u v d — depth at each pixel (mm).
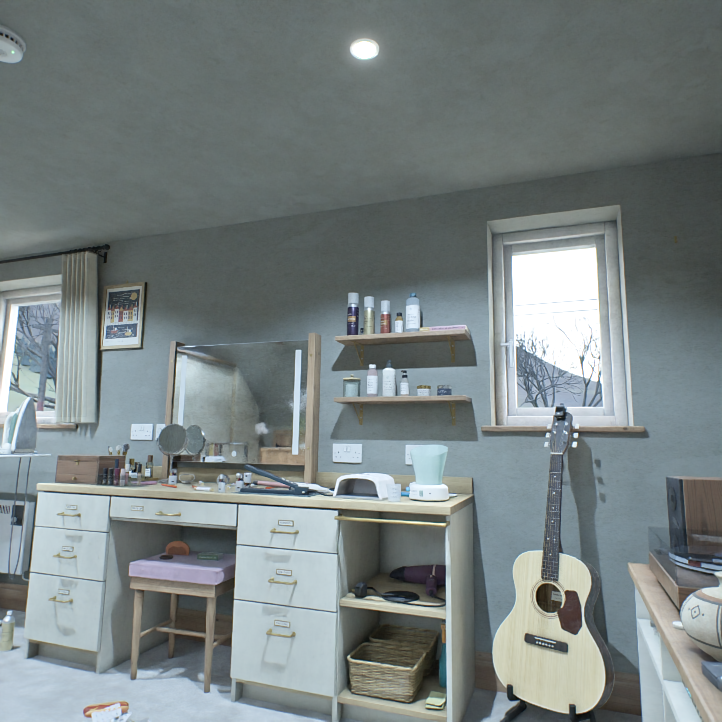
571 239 2546
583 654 1779
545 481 2238
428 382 2472
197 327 2967
